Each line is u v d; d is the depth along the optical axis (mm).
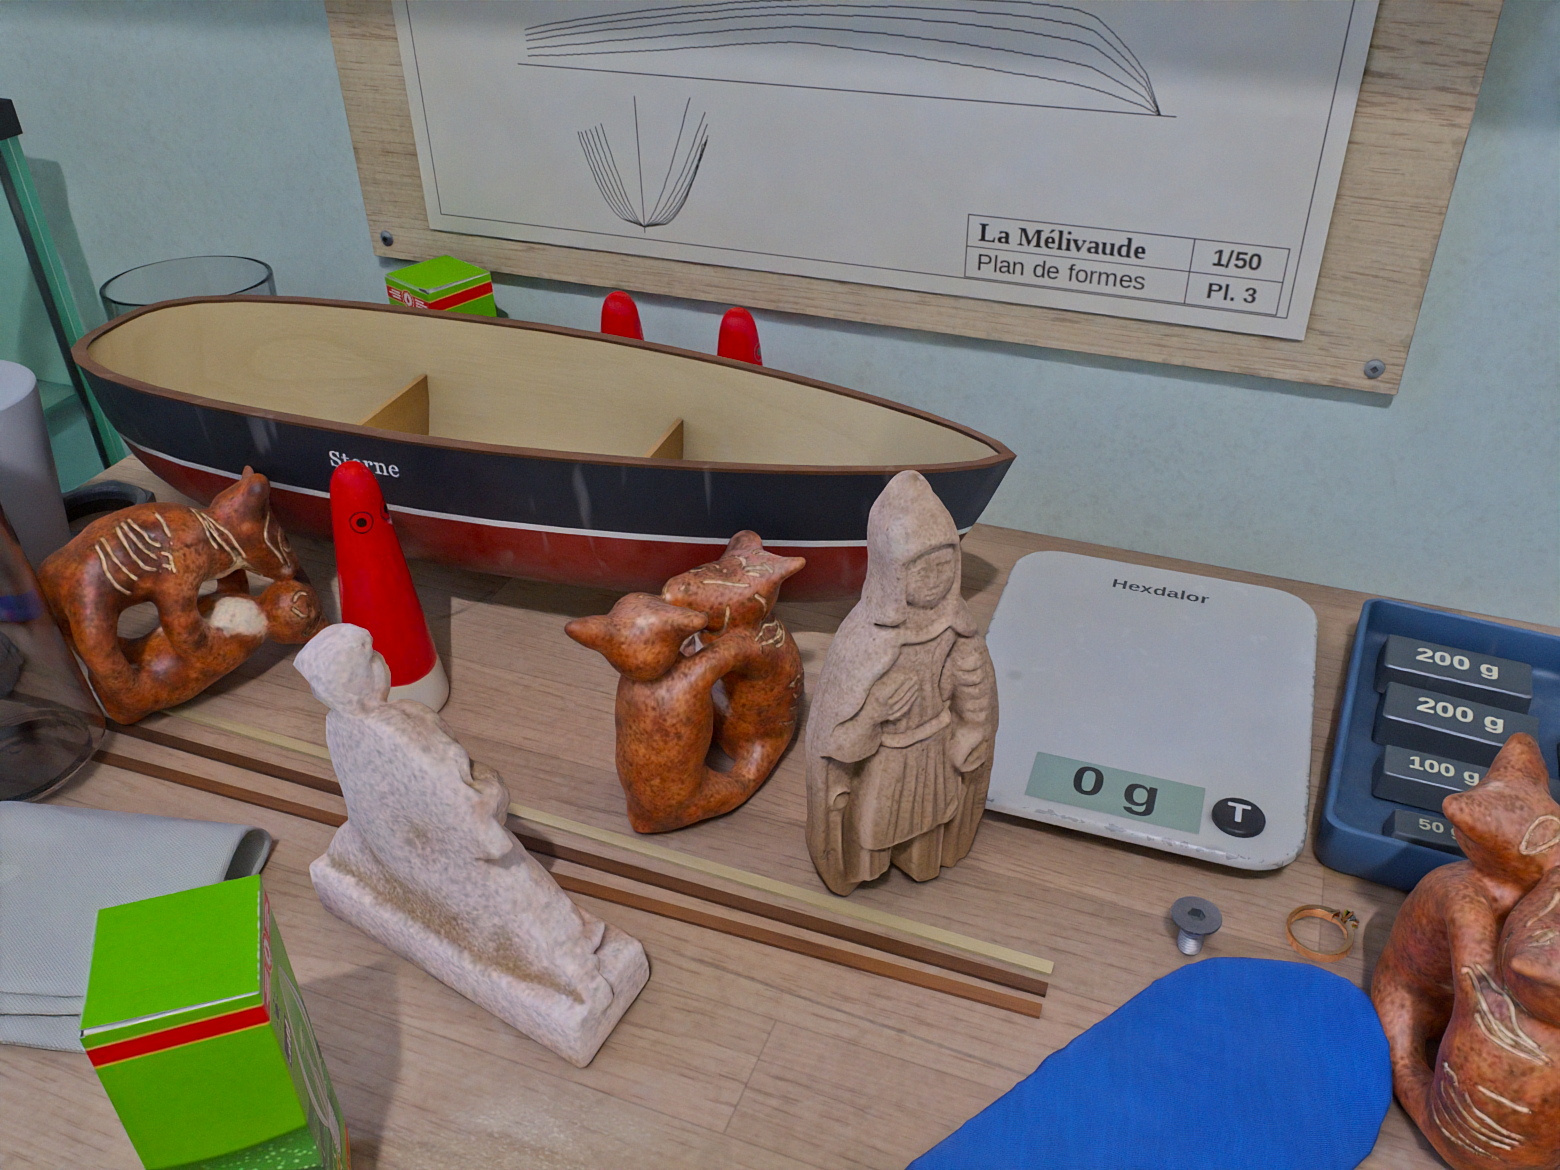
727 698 485
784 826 482
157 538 502
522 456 498
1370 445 563
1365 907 446
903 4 525
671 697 447
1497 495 555
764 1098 390
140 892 437
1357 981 421
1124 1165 367
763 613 465
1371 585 597
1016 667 528
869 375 633
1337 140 495
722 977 426
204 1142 310
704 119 582
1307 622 550
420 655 522
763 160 582
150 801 498
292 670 564
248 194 711
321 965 433
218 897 313
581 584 552
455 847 387
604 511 506
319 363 640
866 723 398
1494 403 535
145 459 588
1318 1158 368
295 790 502
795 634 579
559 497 506
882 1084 393
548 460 496
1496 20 458
